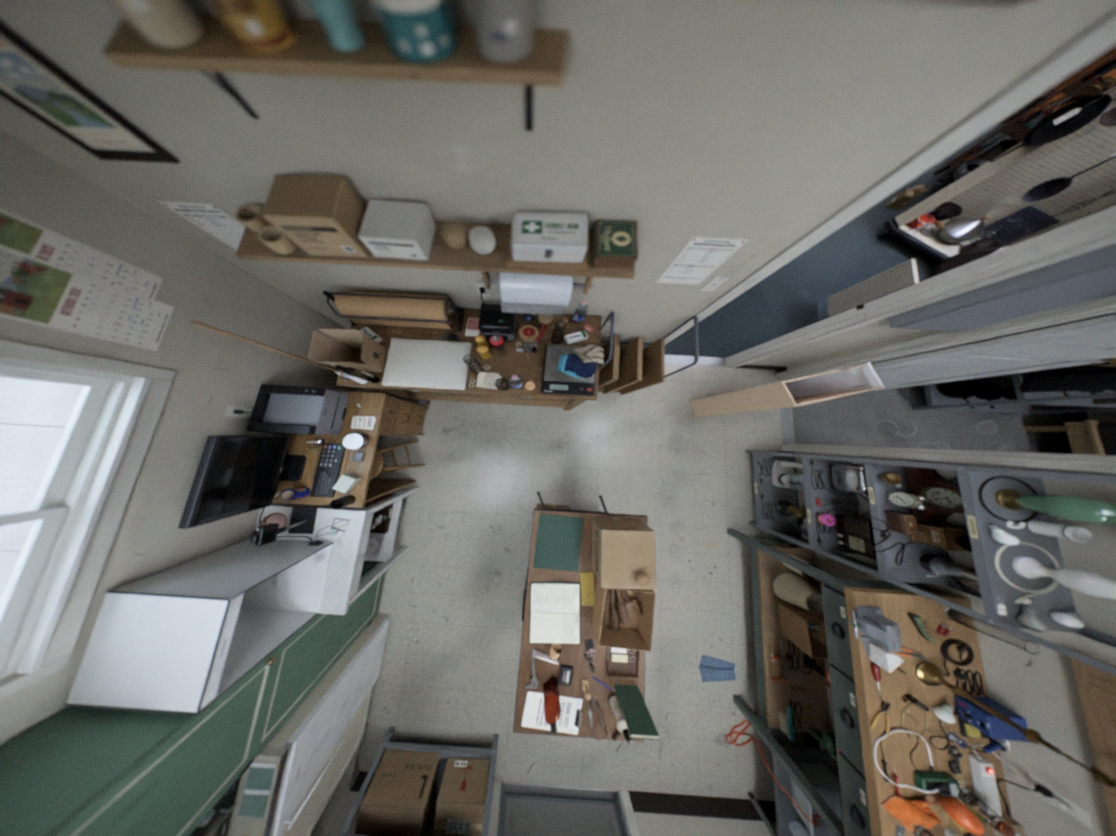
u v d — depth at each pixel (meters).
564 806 1.772
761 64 0.497
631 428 2.305
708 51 0.485
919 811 1.072
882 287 2.052
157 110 0.630
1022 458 1.157
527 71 0.448
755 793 1.825
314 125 0.643
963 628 1.231
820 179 0.702
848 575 1.733
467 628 2.015
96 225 0.855
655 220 0.862
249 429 1.338
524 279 0.960
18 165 0.722
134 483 0.987
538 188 0.774
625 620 1.279
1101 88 2.061
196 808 0.914
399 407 1.823
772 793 1.825
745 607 2.042
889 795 1.114
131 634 0.914
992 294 1.056
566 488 2.209
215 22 0.470
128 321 0.939
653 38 0.473
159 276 1.006
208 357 1.180
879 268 2.604
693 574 2.086
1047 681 1.062
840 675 1.304
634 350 1.788
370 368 1.382
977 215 2.421
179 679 0.889
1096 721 0.955
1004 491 1.087
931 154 0.621
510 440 2.285
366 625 1.856
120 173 0.804
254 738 1.097
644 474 2.231
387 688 1.942
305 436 1.549
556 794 1.821
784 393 1.488
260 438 1.294
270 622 1.274
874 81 0.511
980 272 1.046
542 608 1.339
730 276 1.125
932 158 0.629
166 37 0.441
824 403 2.347
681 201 0.789
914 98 0.532
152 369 1.003
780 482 2.091
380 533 1.895
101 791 0.696
